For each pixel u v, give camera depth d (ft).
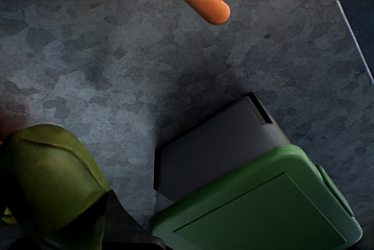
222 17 0.998
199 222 1.225
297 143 1.584
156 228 1.215
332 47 1.293
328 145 1.631
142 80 1.241
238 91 1.345
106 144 1.395
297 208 1.278
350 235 1.489
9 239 1.658
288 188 1.192
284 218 1.304
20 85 1.171
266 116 1.240
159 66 1.218
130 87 1.251
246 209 1.225
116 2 1.057
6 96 1.187
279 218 1.298
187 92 1.307
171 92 1.294
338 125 1.559
